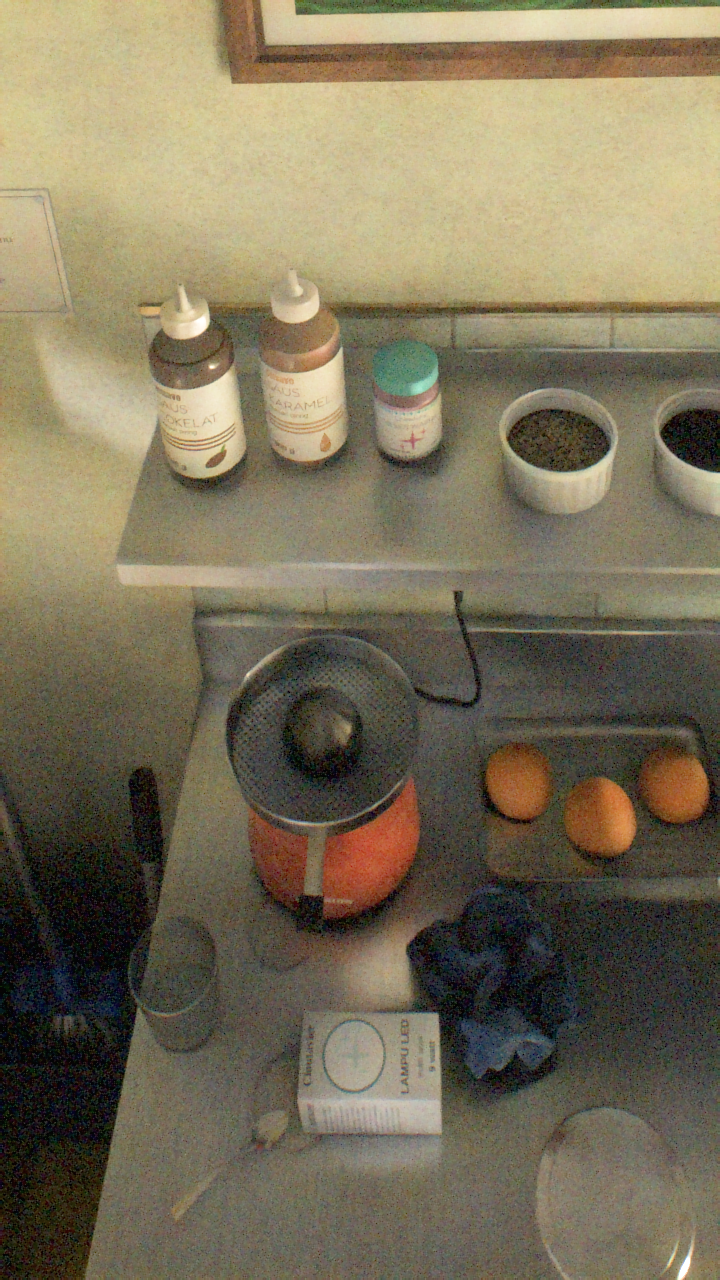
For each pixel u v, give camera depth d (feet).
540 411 3.437
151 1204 3.109
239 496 3.343
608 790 3.902
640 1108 3.244
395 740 3.673
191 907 3.760
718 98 3.256
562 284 3.586
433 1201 3.089
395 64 3.189
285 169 3.448
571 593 4.218
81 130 3.427
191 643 4.489
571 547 3.135
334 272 3.615
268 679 3.877
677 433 3.334
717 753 4.117
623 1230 3.013
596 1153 3.156
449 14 3.162
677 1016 3.432
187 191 3.505
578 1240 3.001
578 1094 3.279
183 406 3.213
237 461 3.381
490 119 3.330
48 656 4.579
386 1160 3.170
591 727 4.202
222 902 3.769
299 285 3.261
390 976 3.562
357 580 3.142
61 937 4.593
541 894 3.745
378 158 3.412
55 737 4.828
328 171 3.443
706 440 3.309
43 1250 4.966
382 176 3.440
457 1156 3.171
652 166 3.371
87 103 3.382
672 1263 2.952
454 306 3.626
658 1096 3.266
